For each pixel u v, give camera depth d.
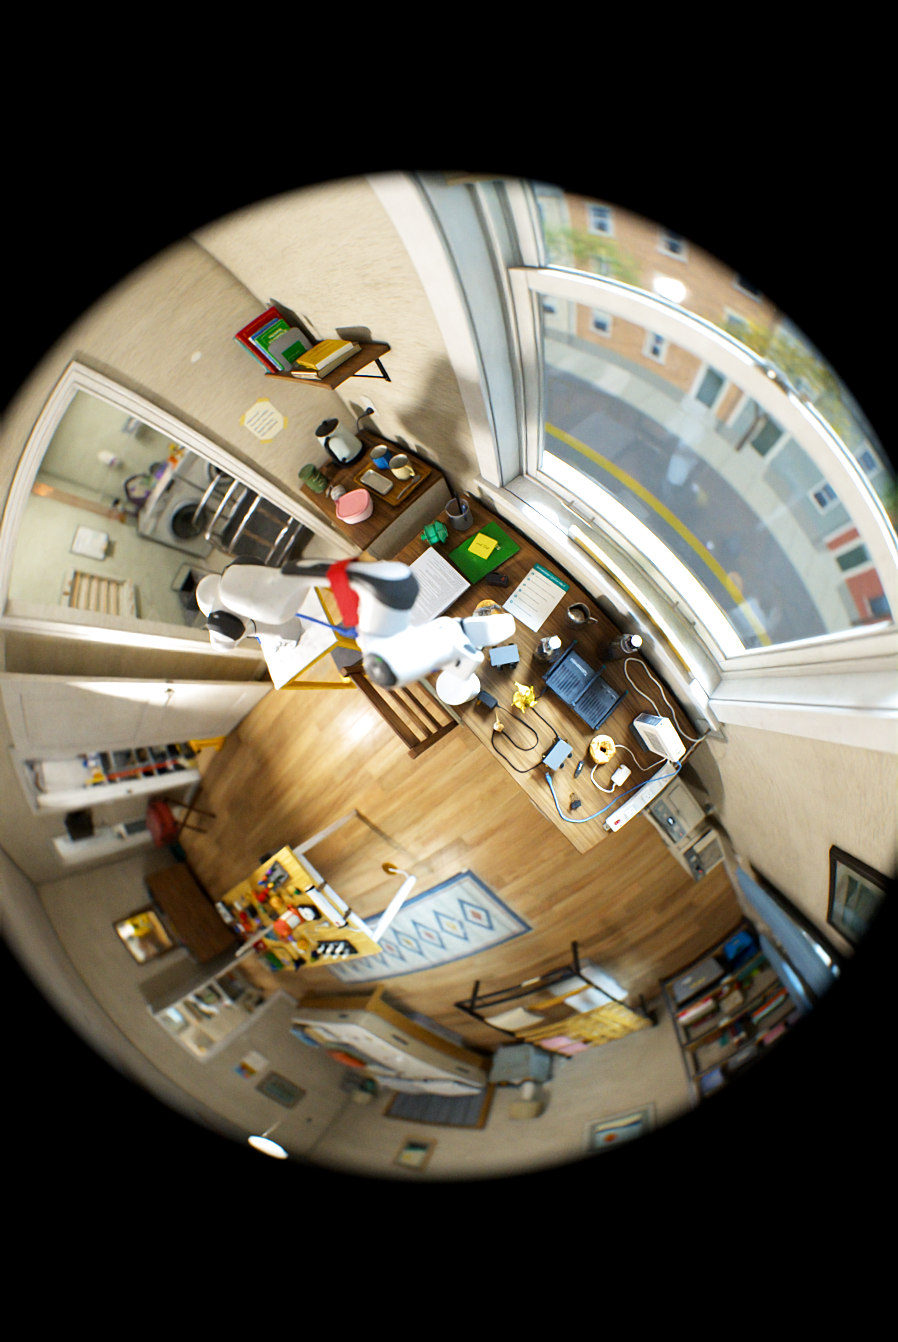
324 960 1.134
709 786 0.867
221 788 2.359
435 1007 1.652
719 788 0.769
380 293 0.213
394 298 0.222
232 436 0.718
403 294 0.205
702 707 0.576
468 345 0.284
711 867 0.832
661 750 0.653
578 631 0.861
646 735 0.718
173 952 1.547
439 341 0.317
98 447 0.829
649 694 0.785
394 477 1.002
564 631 0.874
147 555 1.683
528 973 1.465
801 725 0.227
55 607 0.500
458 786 1.703
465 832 1.679
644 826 1.358
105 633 0.800
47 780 0.837
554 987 1.255
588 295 0.105
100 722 0.923
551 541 0.779
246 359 0.462
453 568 0.949
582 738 0.846
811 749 0.214
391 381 0.564
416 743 0.932
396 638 0.471
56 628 0.508
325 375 0.431
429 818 1.746
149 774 1.974
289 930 1.020
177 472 1.542
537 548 0.940
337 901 1.183
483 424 0.507
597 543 0.672
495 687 0.931
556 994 1.237
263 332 0.333
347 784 1.917
